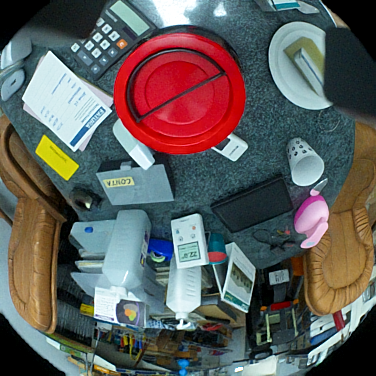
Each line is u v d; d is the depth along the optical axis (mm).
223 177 501
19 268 789
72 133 430
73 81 350
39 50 292
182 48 159
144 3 257
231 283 605
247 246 685
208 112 209
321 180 469
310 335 930
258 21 269
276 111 384
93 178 526
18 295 709
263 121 402
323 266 845
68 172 515
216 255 606
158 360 1959
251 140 433
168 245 661
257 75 341
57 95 367
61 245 1413
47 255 758
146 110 210
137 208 588
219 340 3367
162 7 265
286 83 337
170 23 288
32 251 782
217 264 686
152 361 1744
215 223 610
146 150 390
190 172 497
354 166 771
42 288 653
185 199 554
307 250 925
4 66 208
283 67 318
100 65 329
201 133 224
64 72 334
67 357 957
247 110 390
